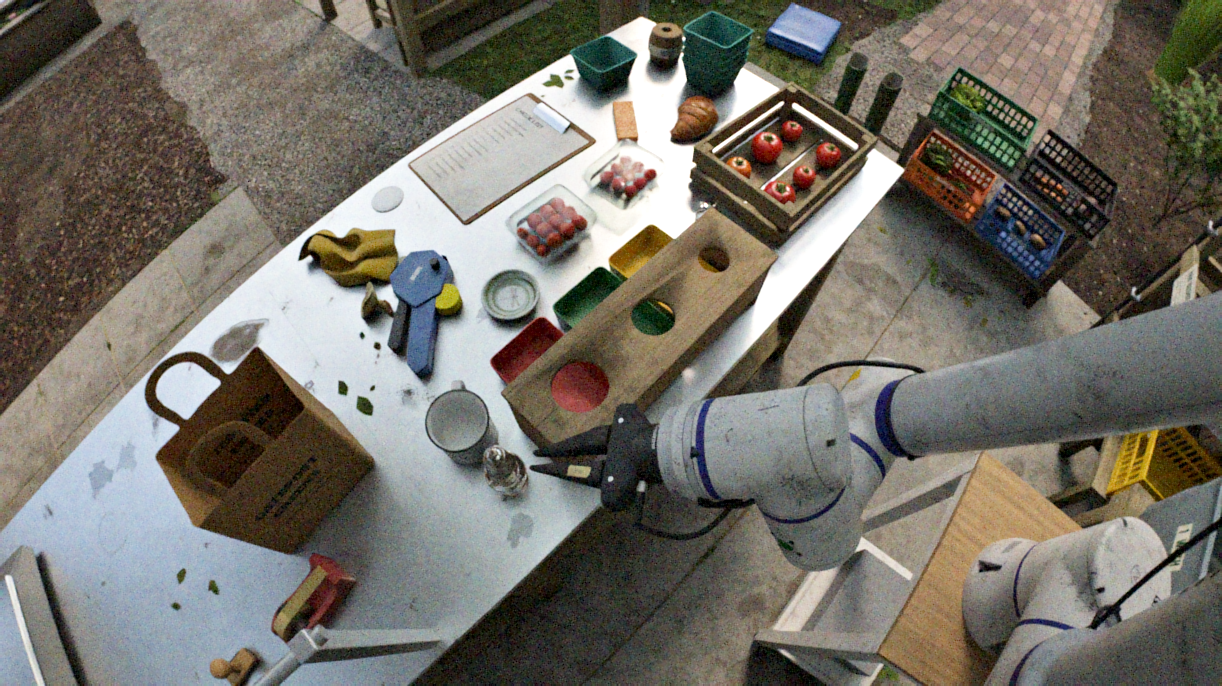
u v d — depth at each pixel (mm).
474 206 1012
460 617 701
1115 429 311
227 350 876
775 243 983
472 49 2615
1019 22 3156
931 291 2000
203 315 1914
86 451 772
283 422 749
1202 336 235
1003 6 3254
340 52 2692
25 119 2727
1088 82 2873
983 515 798
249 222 2128
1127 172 2454
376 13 2675
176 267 2032
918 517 1611
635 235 933
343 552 733
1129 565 486
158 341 1858
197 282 1987
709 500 536
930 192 2038
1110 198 1581
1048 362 361
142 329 1882
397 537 748
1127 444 1334
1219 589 203
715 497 526
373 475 788
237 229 2112
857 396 602
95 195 2269
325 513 748
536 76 1198
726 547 1583
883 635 740
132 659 617
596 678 1408
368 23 2826
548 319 911
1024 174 1644
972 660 691
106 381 1768
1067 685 353
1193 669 202
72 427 1666
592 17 2781
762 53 2628
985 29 3022
